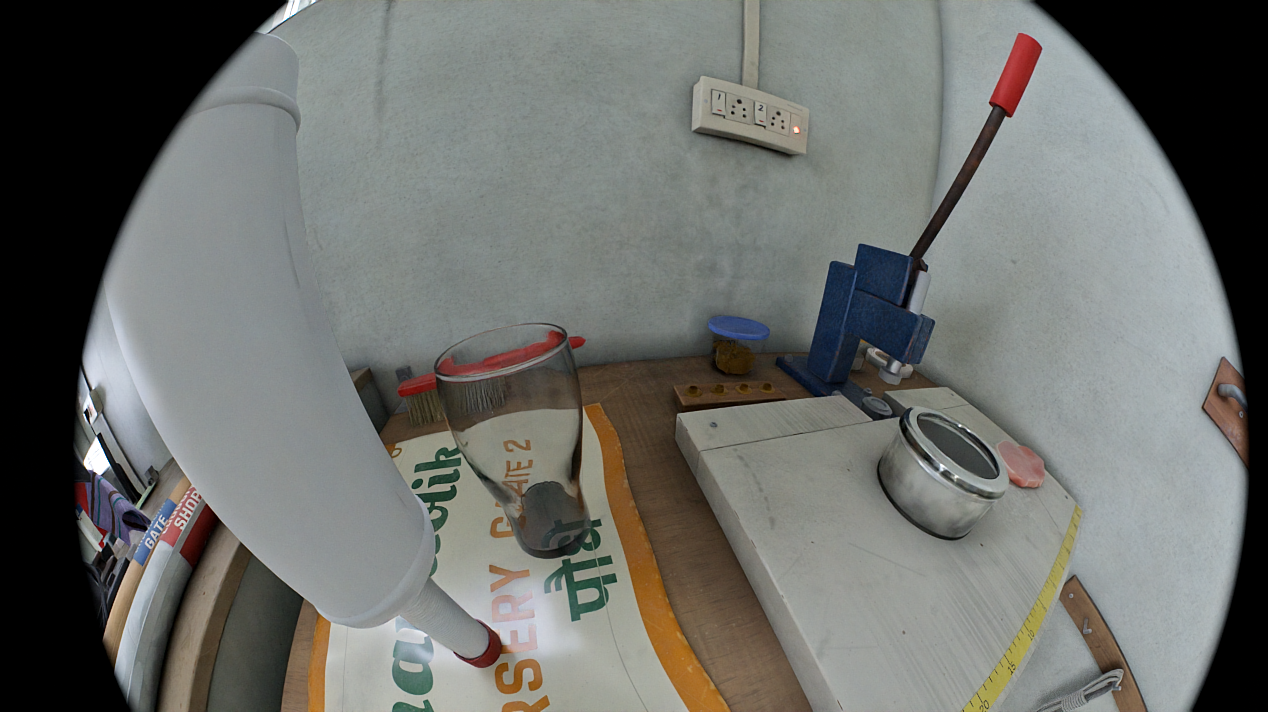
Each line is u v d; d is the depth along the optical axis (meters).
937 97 0.225
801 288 0.522
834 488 0.252
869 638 0.150
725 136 0.311
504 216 0.323
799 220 0.429
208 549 0.085
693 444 0.297
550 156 0.287
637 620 0.197
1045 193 0.159
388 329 0.355
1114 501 0.174
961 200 0.349
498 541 0.241
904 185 0.392
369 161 0.186
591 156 0.302
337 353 0.057
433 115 0.186
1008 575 0.164
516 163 0.279
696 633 0.193
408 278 0.323
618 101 0.253
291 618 0.147
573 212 0.350
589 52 0.188
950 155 0.309
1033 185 0.174
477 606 0.194
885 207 0.426
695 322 0.519
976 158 0.122
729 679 0.168
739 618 0.201
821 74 0.234
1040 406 0.333
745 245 0.445
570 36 0.162
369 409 0.362
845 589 0.179
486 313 0.404
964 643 0.133
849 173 0.373
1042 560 0.166
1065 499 0.228
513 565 0.225
